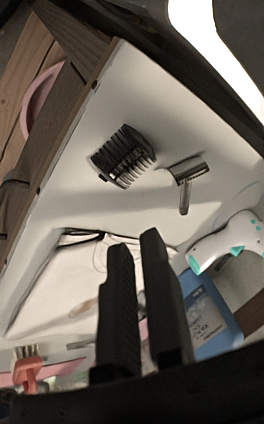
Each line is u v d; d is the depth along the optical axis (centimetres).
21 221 27.6
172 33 20.4
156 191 31.3
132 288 14.1
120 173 25.9
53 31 38.3
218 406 6.1
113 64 18.6
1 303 33.9
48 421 8.0
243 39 55.6
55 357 60.0
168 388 7.2
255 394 5.8
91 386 8.4
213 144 29.8
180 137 26.8
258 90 26.1
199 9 17.4
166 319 10.3
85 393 8.3
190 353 9.4
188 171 28.1
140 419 6.8
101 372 9.6
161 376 7.6
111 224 32.0
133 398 7.4
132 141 22.6
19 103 76.4
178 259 48.0
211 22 18.5
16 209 36.3
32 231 27.0
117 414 7.2
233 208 43.7
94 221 30.3
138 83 20.5
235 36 54.8
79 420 7.6
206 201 38.0
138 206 31.8
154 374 7.7
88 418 7.5
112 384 8.1
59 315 40.9
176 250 42.9
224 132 29.2
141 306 57.7
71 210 27.4
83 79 27.7
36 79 63.7
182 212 34.8
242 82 24.5
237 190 40.0
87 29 28.2
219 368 6.9
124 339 10.9
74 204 27.0
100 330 11.5
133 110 22.2
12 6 50.8
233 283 63.2
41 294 33.1
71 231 29.1
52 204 25.7
